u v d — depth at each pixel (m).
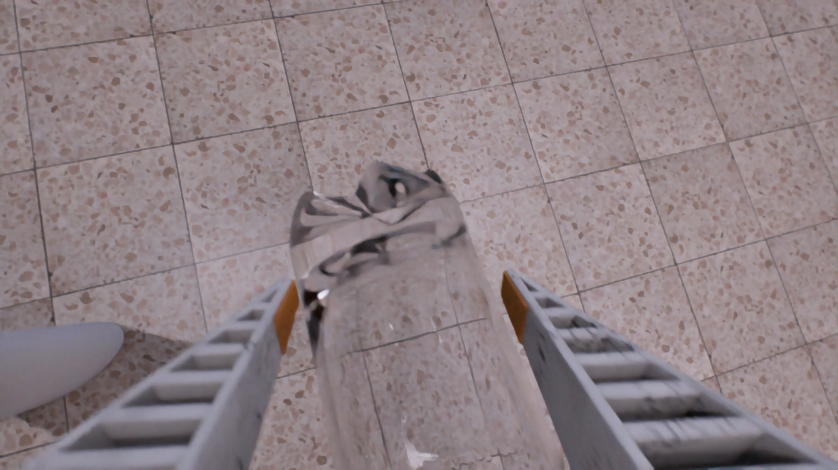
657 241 0.303
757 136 0.332
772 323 0.303
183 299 0.253
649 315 0.291
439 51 0.307
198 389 0.082
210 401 0.084
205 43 0.284
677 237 0.306
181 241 0.259
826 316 0.310
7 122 0.258
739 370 0.293
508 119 0.305
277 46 0.291
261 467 0.242
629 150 0.314
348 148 0.284
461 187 0.290
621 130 0.316
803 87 0.347
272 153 0.276
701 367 0.290
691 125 0.325
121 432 0.073
